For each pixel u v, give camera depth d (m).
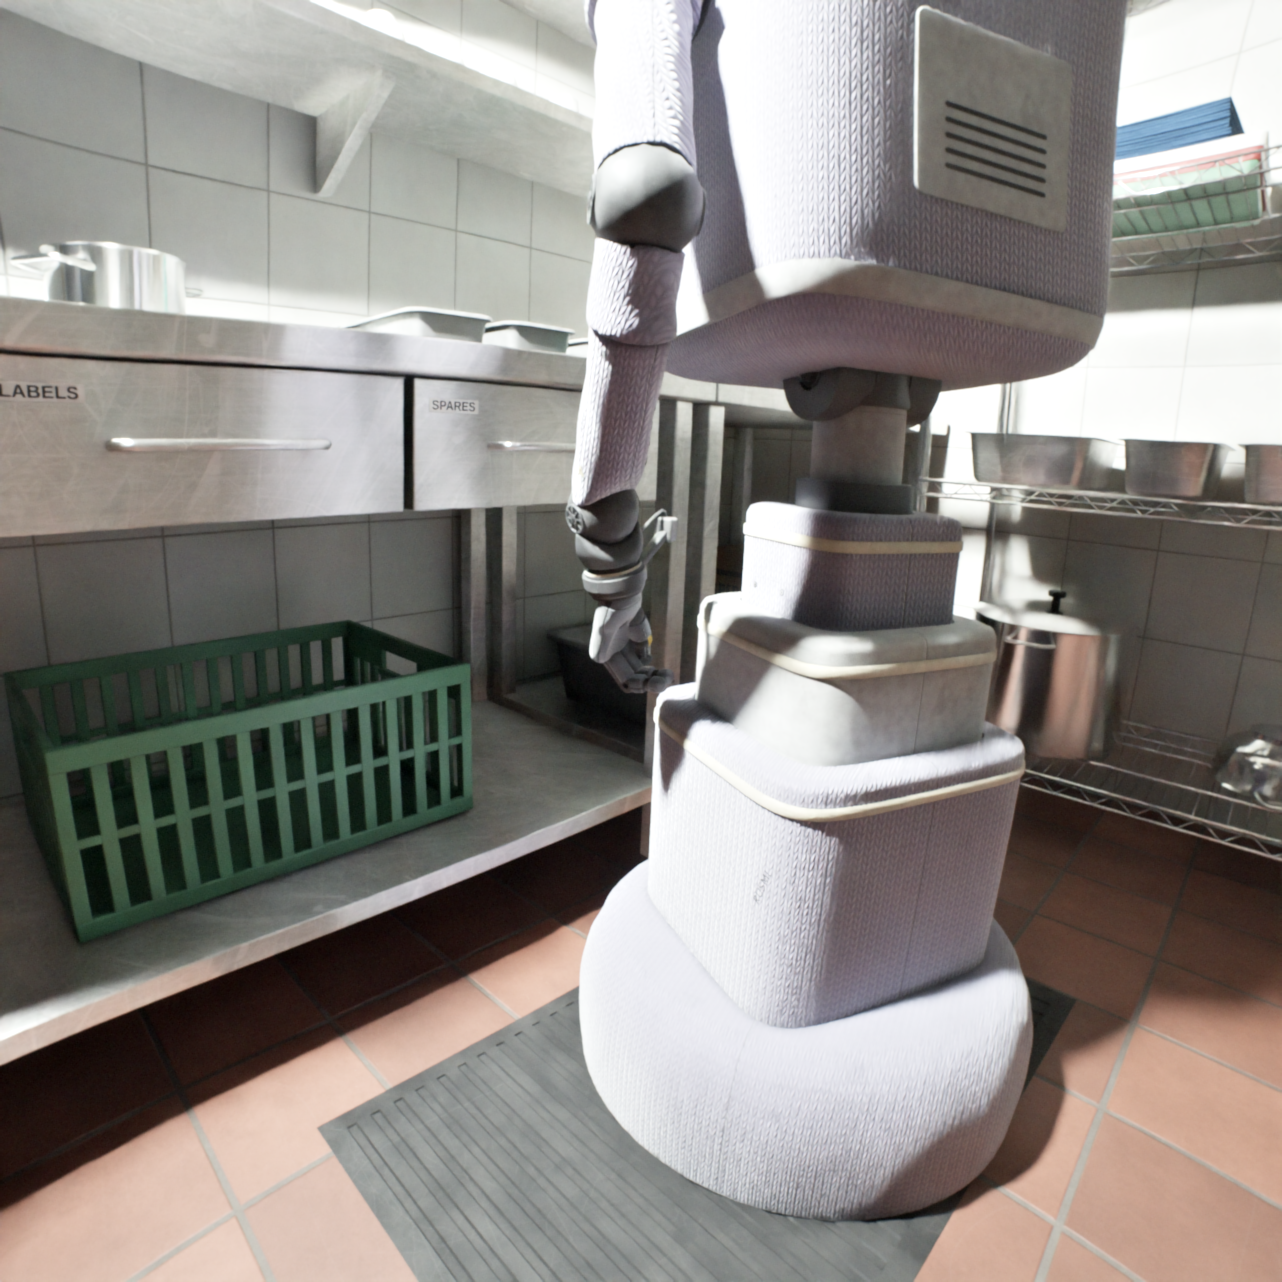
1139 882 1.352
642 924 0.929
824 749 0.729
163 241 1.140
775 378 0.816
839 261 0.574
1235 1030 0.974
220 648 1.199
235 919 0.863
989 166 0.609
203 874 0.928
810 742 0.732
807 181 0.565
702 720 0.852
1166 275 1.494
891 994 0.785
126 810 1.077
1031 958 1.138
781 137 0.570
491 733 1.514
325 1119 0.814
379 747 1.340
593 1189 0.745
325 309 1.360
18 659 1.102
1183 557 1.551
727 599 0.894
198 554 1.281
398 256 1.441
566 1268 0.658
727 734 0.811
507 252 1.618
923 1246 0.686
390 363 0.800
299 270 1.309
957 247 0.610
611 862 1.432
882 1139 0.684
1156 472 1.253
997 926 0.935
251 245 1.240
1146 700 1.640
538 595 1.865
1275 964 1.112
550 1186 0.746
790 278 0.589
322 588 1.464
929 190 0.588
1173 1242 0.698
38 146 1.003
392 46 1.054
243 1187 0.723
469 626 1.659
